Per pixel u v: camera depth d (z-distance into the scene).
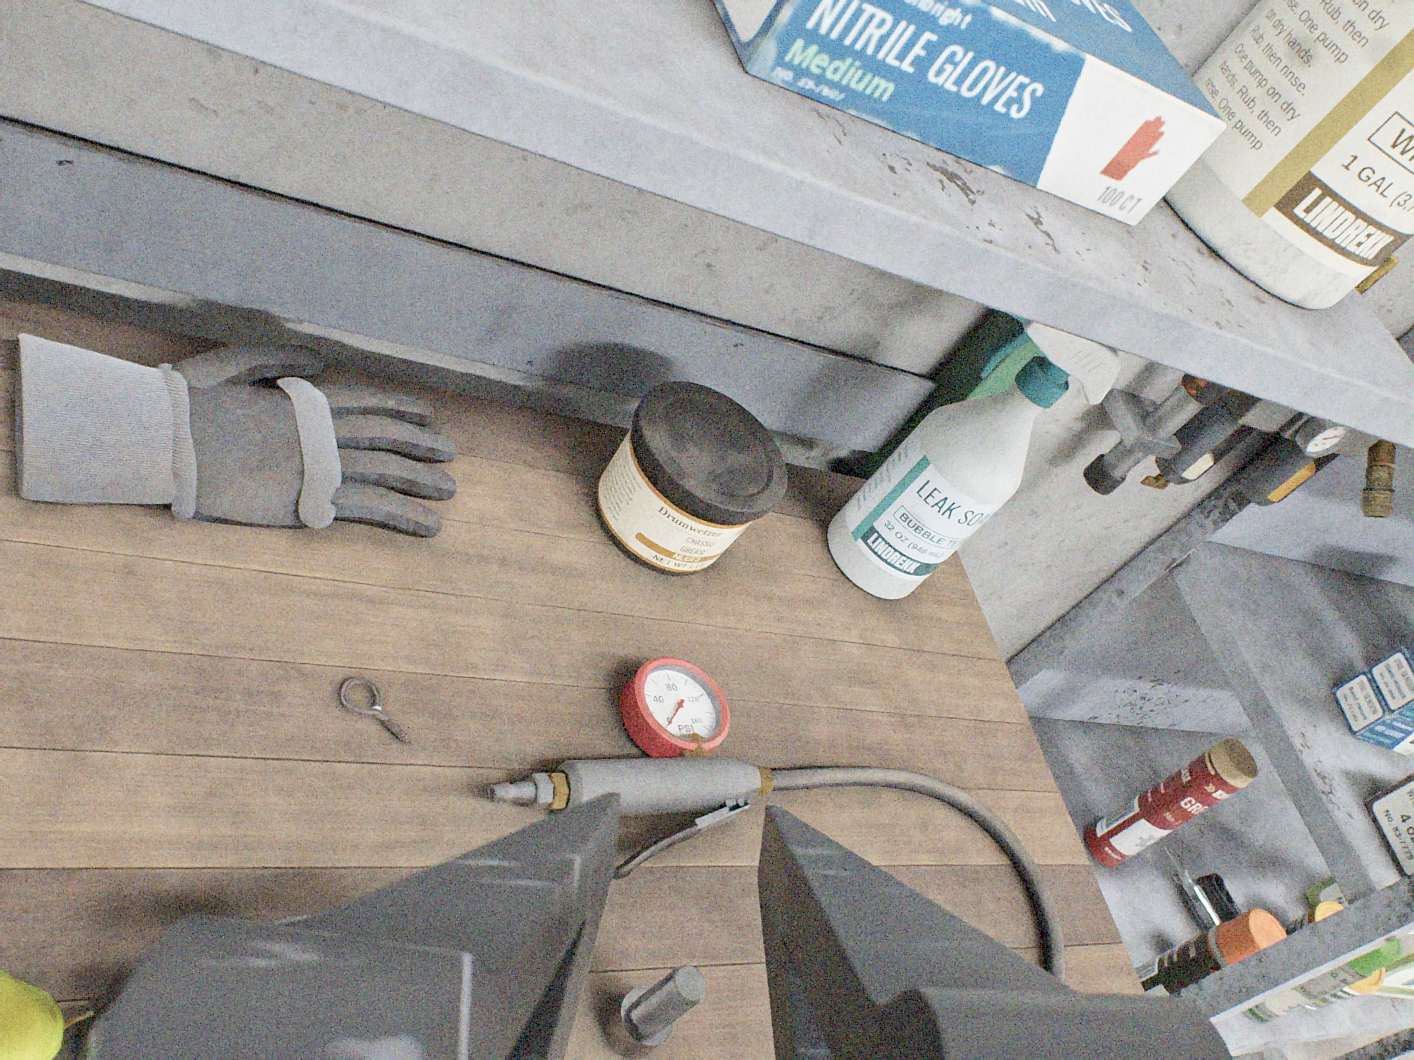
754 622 0.888
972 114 0.548
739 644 0.866
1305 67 0.627
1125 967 0.871
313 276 0.806
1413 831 1.174
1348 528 1.457
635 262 0.887
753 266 0.917
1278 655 1.316
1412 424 0.727
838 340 1.003
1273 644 1.326
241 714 0.640
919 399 1.058
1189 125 0.588
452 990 0.083
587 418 1.007
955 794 0.870
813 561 0.966
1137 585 1.394
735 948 0.711
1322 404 0.687
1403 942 1.625
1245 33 0.664
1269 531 1.416
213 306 0.830
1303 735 1.241
